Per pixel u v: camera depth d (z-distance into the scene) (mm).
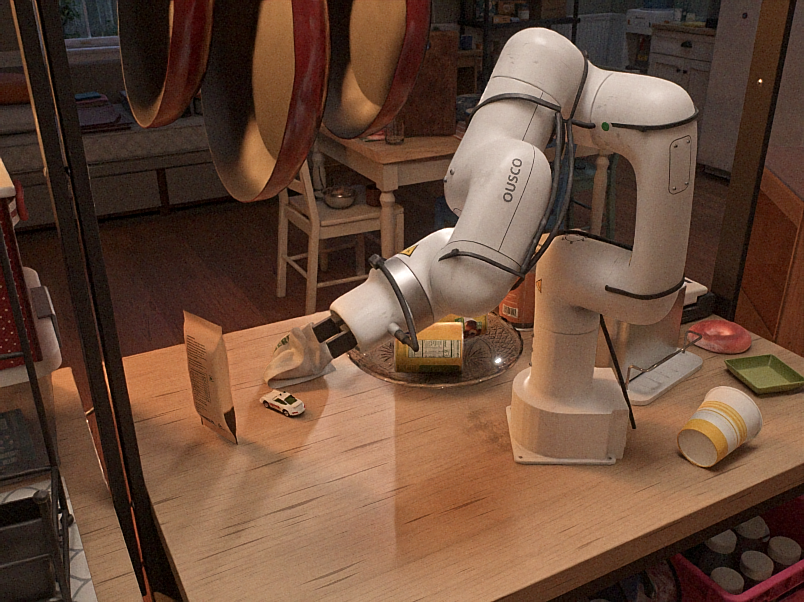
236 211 4708
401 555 854
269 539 877
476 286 701
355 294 746
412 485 962
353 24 1008
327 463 1002
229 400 1011
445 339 1150
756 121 1236
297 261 3989
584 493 947
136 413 1108
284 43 891
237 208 4759
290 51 877
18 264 840
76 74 4867
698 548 1297
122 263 3974
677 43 5651
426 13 815
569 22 6105
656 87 762
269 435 1059
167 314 3441
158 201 4541
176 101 768
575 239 929
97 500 939
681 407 1117
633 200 4869
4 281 841
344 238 4286
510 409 1104
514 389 1020
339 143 3370
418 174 3107
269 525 898
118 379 865
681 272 853
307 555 854
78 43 4949
